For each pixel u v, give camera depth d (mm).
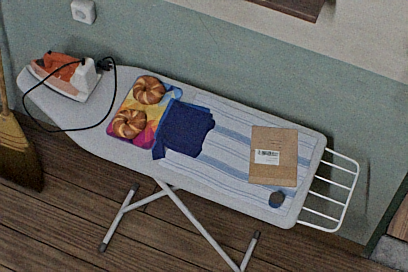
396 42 1741
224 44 2047
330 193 2527
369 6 1675
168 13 2028
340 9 1727
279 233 2896
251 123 2099
